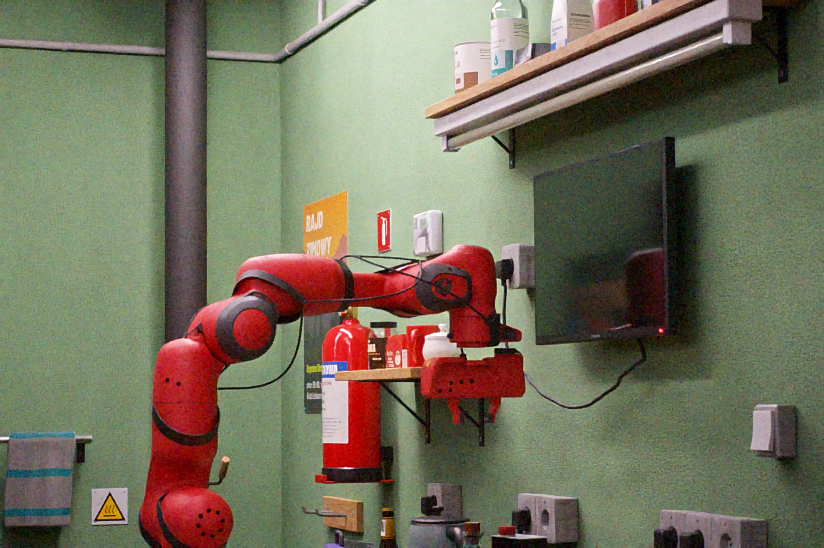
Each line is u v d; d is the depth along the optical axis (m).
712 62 2.998
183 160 5.142
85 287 5.310
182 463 3.029
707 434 2.994
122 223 5.360
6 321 5.227
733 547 2.806
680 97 3.102
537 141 3.679
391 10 4.564
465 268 3.276
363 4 4.736
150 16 5.432
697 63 3.047
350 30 4.886
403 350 4.075
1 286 5.230
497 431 3.856
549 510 3.468
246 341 3.006
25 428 5.224
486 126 3.600
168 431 3.002
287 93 5.475
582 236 3.300
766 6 2.769
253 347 3.015
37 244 5.272
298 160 5.349
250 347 3.013
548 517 3.508
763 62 2.844
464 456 4.036
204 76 5.199
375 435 4.454
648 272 3.050
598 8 3.136
